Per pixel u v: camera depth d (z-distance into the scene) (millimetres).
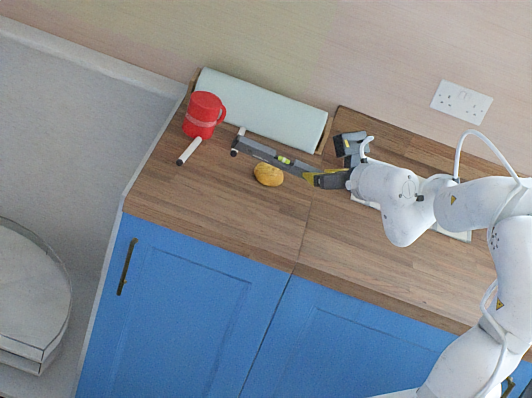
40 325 2369
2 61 2412
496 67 2187
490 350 1326
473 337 1345
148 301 2007
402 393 1799
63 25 2346
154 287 1980
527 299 1295
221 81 2179
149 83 2311
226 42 2285
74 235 2708
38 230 2724
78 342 2546
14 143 2558
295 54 2268
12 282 2464
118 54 2363
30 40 2296
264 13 2222
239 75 2331
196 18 2264
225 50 2298
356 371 2007
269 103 2178
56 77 2408
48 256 2593
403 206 1612
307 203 2022
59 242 2735
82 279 2758
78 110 2454
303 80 2304
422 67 2223
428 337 1901
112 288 1993
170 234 1876
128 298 2001
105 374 2154
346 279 1839
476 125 2284
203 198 1910
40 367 2292
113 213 2632
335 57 2252
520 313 1313
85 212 2650
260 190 2004
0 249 2554
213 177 1987
